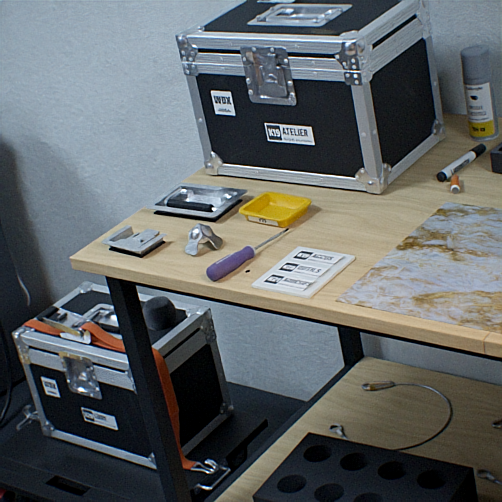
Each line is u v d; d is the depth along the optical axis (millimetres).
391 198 2245
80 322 2923
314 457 2542
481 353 1810
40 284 3652
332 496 2432
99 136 3207
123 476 2853
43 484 2885
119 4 2954
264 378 3255
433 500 2321
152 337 2799
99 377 2809
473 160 2318
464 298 1901
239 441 2884
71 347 2825
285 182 2390
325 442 2534
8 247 3441
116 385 2785
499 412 2668
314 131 2283
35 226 3539
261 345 3204
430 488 2415
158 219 2353
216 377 2916
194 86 2398
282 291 2017
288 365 3178
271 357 3202
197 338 2844
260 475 2632
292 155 2339
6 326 3472
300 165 2339
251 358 3250
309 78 2233
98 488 2832
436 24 2470
